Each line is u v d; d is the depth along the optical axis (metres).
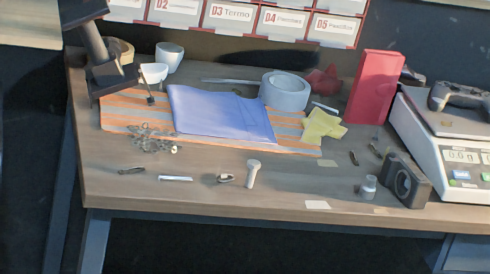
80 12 1.960
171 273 2.693
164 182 1.870
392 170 2.019
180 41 2.356
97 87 2.035
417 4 2.433
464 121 2.155
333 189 1.984
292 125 2.182
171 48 2.303
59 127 2.405
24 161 2.433
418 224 1.968
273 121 2.179
